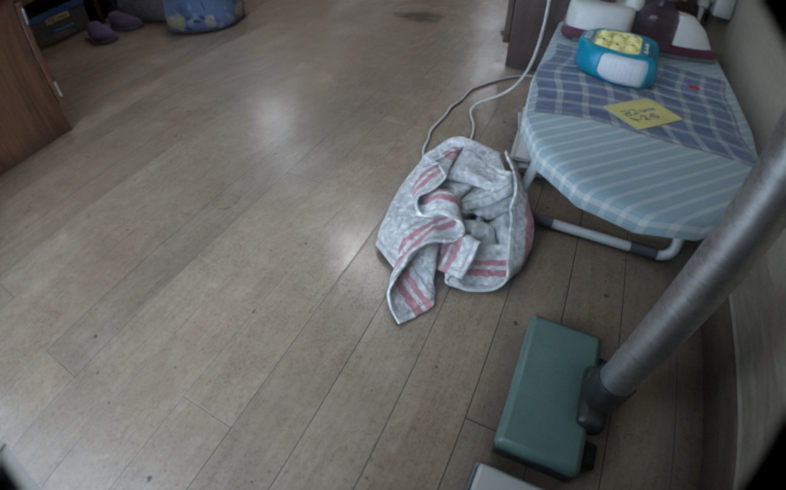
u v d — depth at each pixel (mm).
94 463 377
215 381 449
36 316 515
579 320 493
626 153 398
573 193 373
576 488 355
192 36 1389
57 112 870
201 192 707
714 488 310
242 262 582
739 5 584
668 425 390
